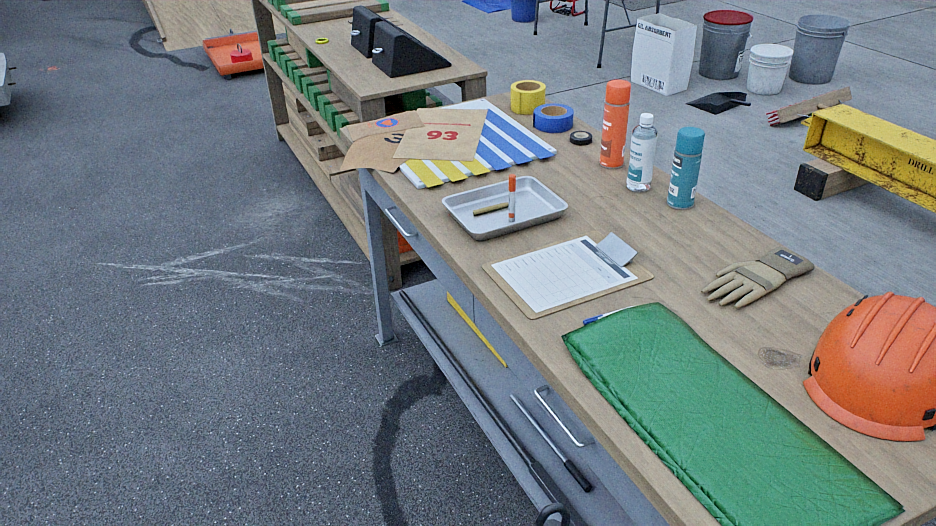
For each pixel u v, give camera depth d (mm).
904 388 1196
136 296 3085
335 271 3194
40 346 2835
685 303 1543
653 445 1225
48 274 3239
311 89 3318
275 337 2836
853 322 1274
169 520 2162
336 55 2925
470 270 1665
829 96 4355
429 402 2523
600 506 1929
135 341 2842
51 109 4817
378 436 2402
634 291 1582
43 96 5011
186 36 5935
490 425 2173
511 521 2121
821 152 3662
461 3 6658
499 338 1647
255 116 4639
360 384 2607
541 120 2256
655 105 4600
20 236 3511
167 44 5824
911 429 1223
